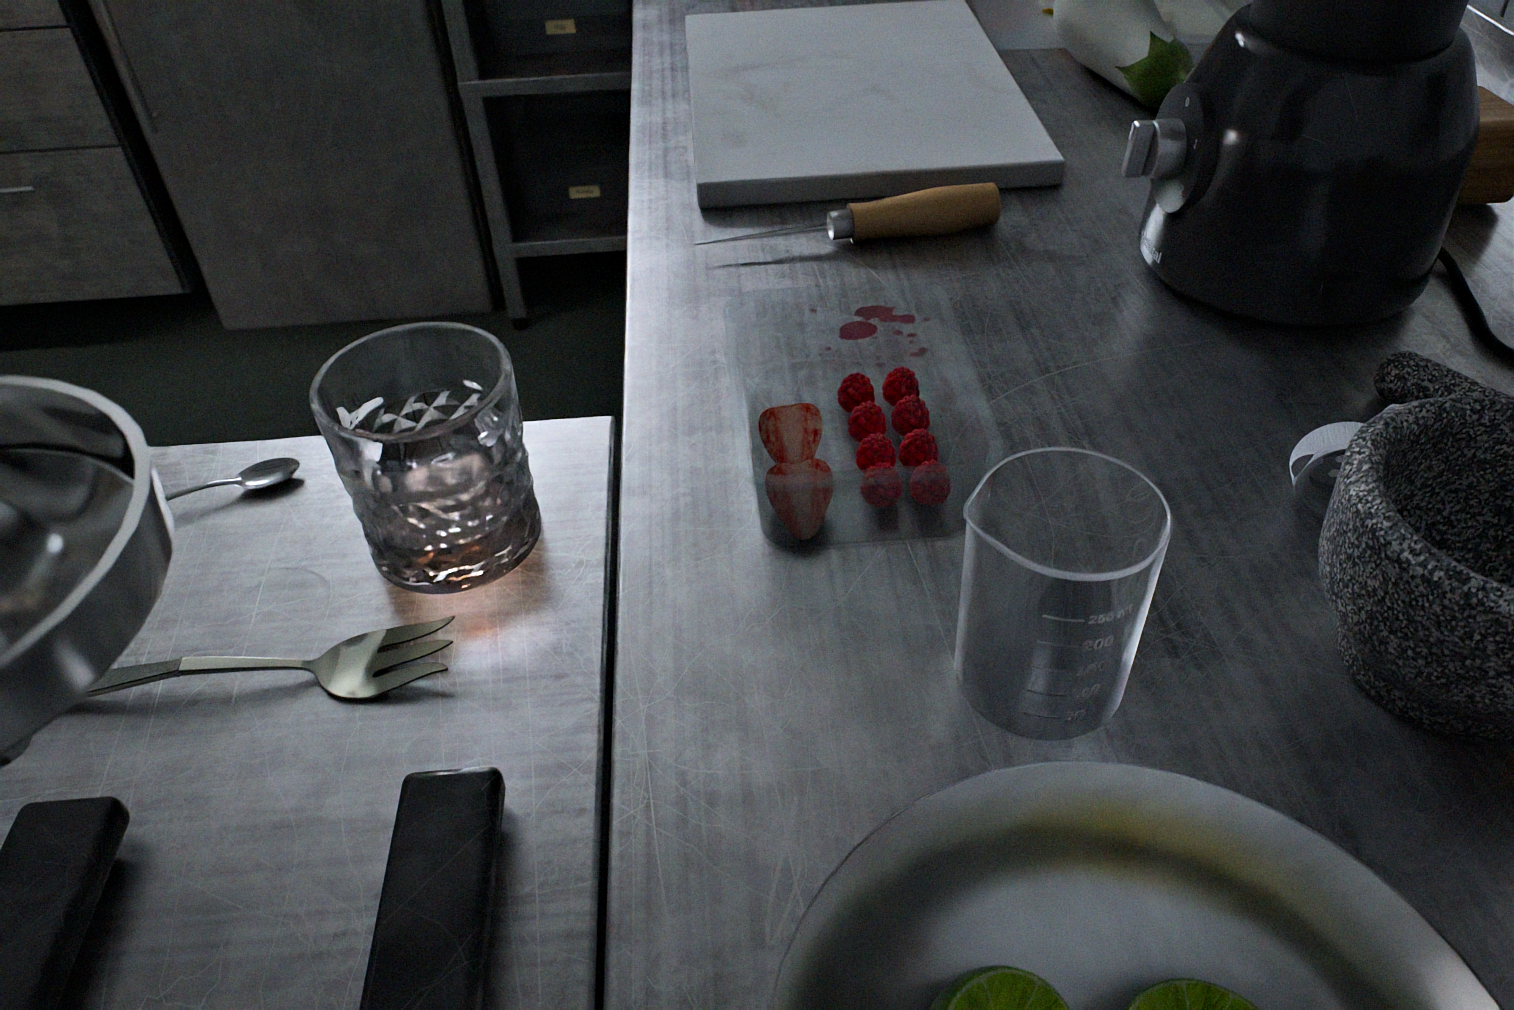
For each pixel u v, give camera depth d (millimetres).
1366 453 428
